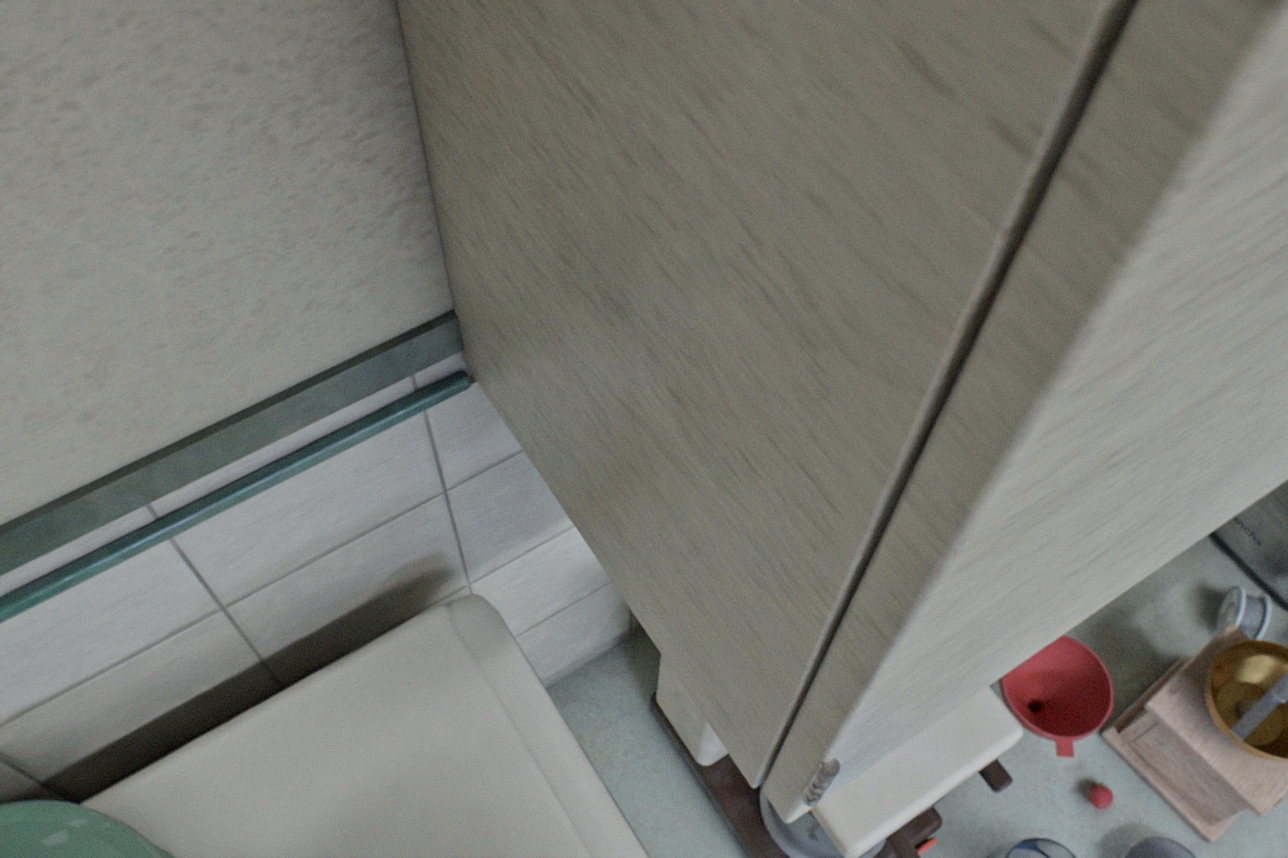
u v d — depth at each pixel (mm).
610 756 1115
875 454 271
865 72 206
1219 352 260
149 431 541
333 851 665
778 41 226
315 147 468
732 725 503
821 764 424
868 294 240
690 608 473
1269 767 1012
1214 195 171
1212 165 161
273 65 427
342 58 442
